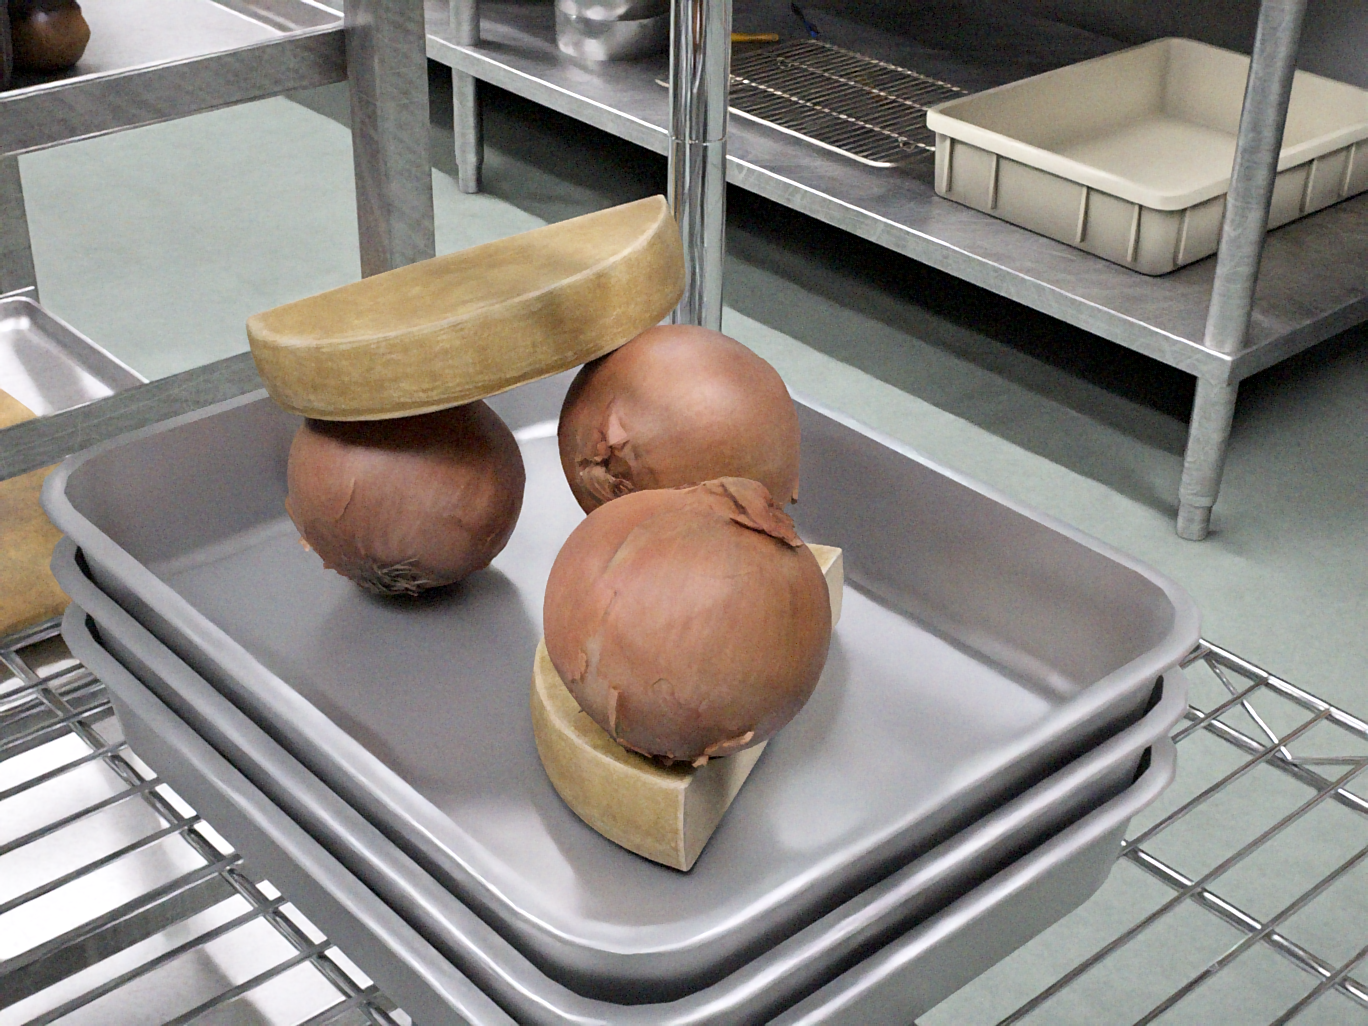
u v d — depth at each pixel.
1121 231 1.923
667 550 0.490
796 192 2.121
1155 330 1.818
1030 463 2.007
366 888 0.525
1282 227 2.038
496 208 2.575
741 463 0.572
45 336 1.172
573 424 0.590
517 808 0.554
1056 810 0.548
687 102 0.807
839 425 0.658
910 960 0.507
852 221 2.071
